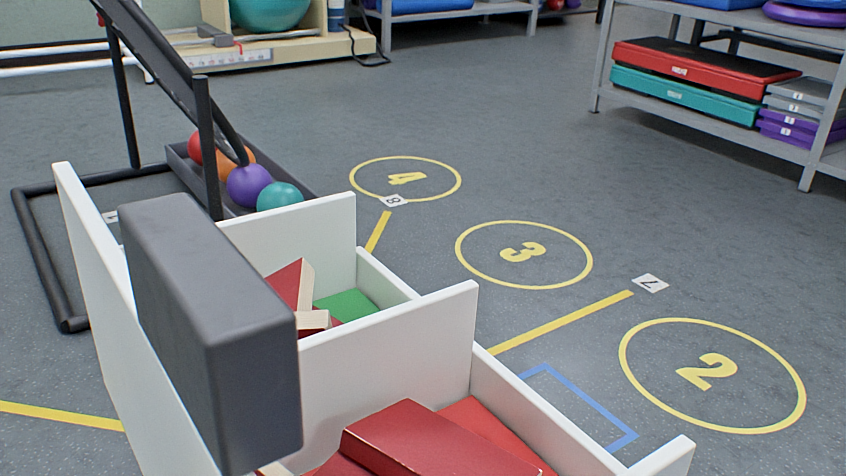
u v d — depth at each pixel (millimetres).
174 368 412
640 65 2841
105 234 615
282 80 3285
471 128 2786
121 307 553
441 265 1801
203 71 3229
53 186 2070
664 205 2201
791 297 1737
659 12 5516
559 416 746
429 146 2581
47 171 2222
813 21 2257
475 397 864
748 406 1364
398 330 744
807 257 1931
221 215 1556
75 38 3408
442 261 1820
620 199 2228
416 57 3813
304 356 679
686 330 1588
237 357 338
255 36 3414
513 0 4486
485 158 2497
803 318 1654
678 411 1342
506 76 3536
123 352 623
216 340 328
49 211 1974
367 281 1042
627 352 1504
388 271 999
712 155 2631
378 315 728
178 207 449
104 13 1921
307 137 2609
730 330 1594
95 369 1376
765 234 2048
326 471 671
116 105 2844
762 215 2167
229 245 407
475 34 4434
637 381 1418
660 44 2885
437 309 767
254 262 945
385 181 2272
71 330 1459
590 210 2143
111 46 2005
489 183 2296
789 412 1354
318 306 1013
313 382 702
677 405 1358
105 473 1145
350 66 3575
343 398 739
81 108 2791
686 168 2498
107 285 596
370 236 1927
